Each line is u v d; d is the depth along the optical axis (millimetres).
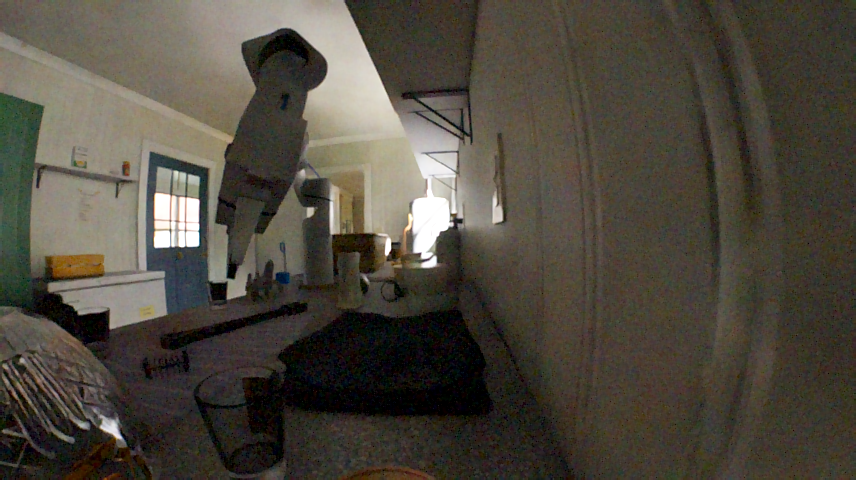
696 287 60
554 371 170
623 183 96
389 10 406
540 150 194
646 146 80
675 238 69
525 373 243
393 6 397
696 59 51
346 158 3831
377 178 3773
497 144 336
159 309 1816
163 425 147
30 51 926
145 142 2128
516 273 288
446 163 1769
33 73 1005
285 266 3853
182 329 368
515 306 293
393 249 1495
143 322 383
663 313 74
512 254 306
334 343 311
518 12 200
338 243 1131
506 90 283
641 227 86
